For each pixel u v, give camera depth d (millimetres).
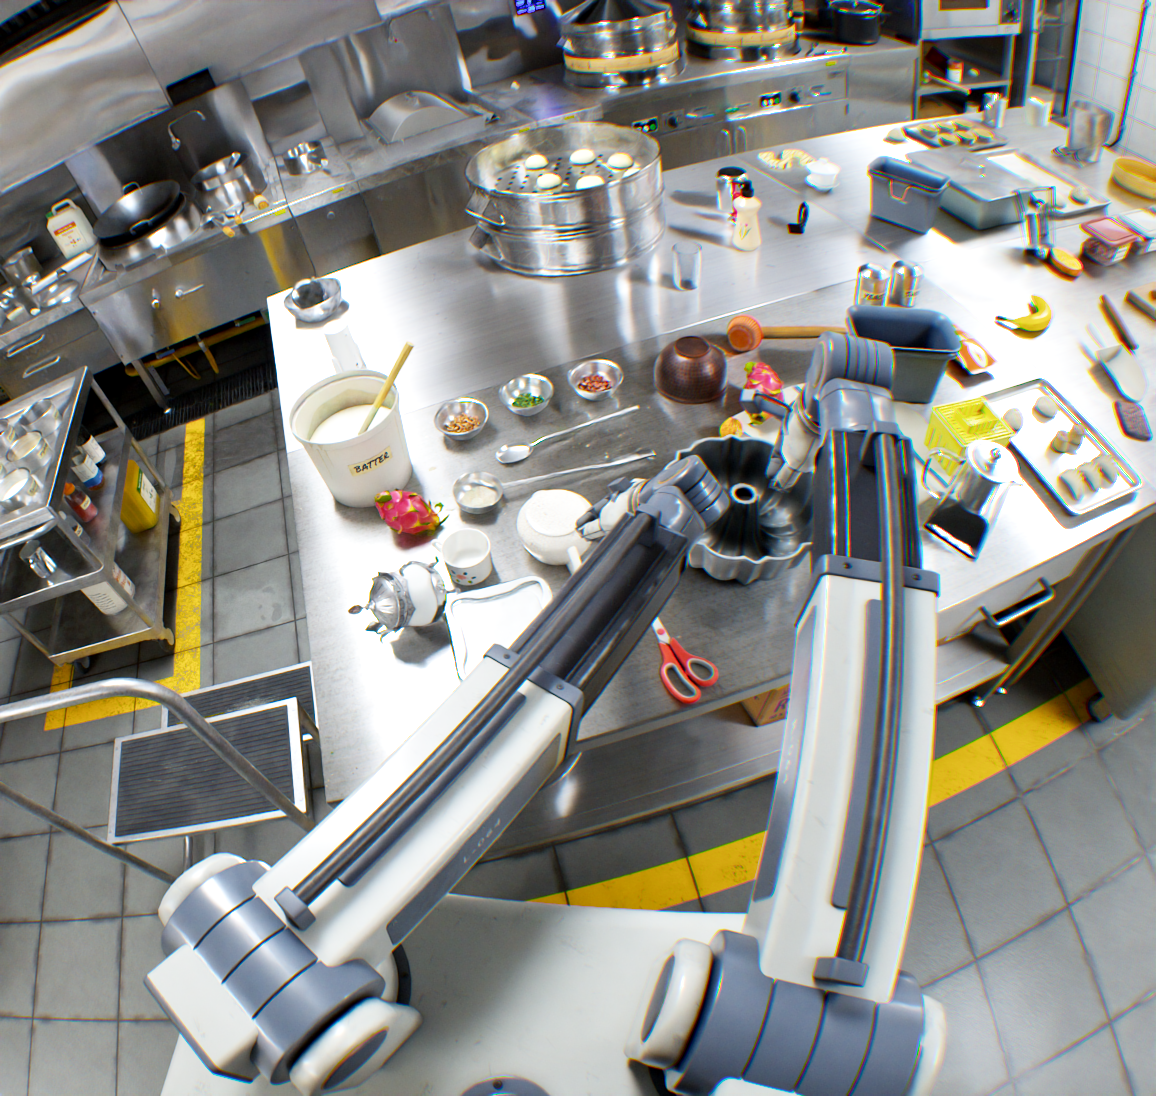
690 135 2251
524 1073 399
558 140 1620
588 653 492
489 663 505
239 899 415
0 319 2975
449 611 969
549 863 1410
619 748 1313
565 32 2226
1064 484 634
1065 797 838
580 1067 385
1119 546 641
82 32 2649
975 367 815
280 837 1736
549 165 1614
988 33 1557
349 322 1726
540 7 2466
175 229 2783
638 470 1060
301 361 1691
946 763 1067
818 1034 222
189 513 2779
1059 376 723
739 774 1156
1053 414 690
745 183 1185
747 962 269
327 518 1292
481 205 1487
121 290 2793
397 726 960
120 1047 1492
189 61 2798
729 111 2124
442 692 965
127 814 1395
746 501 828
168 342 3003
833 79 1941
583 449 1140
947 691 1005
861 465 372
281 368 1706
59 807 2083
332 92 2843
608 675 522
